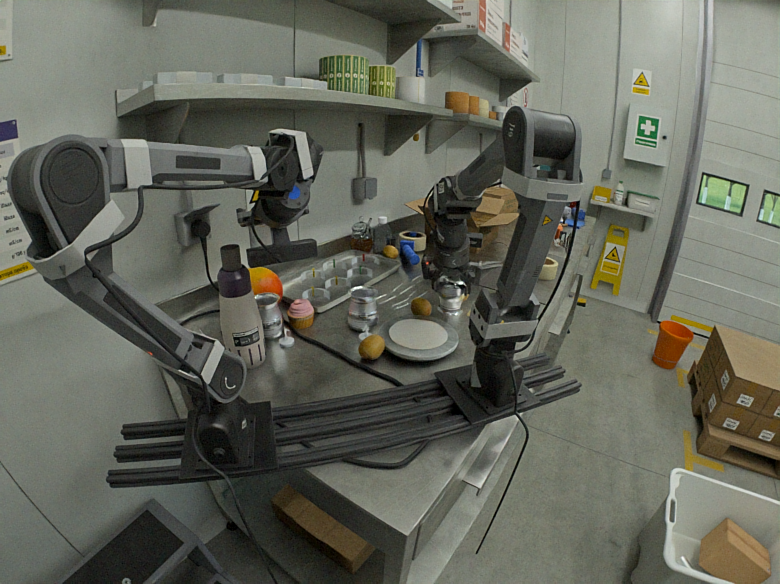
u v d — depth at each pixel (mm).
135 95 489
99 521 712
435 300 953
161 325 316
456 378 614
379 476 456
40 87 428
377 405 582
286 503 973
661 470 1304
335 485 439
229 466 418
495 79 2036
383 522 392
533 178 369
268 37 792
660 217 2479
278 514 995
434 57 1386
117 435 743
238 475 433
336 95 755
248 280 612
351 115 1139
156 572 628
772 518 726
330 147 1110
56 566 593
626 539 1033
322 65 852
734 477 1160
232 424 422
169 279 793
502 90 2120
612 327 2564
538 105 2787
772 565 621
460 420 530
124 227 665
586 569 957
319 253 1185
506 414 533
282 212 519
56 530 602
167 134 605
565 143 371
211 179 351
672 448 1412
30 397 545
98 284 244
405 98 1132
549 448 1521
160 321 314
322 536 880
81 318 626
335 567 879
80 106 506
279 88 630
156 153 272
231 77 593
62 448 618
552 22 2406
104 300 251
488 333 501
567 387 592
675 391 1810
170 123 586
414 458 485
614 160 2569
